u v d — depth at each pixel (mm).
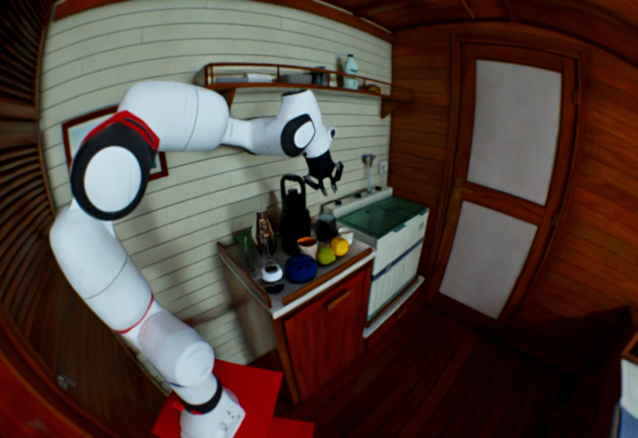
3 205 132
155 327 321
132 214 681
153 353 290
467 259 1472
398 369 1311
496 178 1174
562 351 941
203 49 652
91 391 275
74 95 375
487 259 1354
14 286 140
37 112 254
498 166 1142
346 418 1032
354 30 1085
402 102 1462
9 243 147
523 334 1201
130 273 262
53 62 245
